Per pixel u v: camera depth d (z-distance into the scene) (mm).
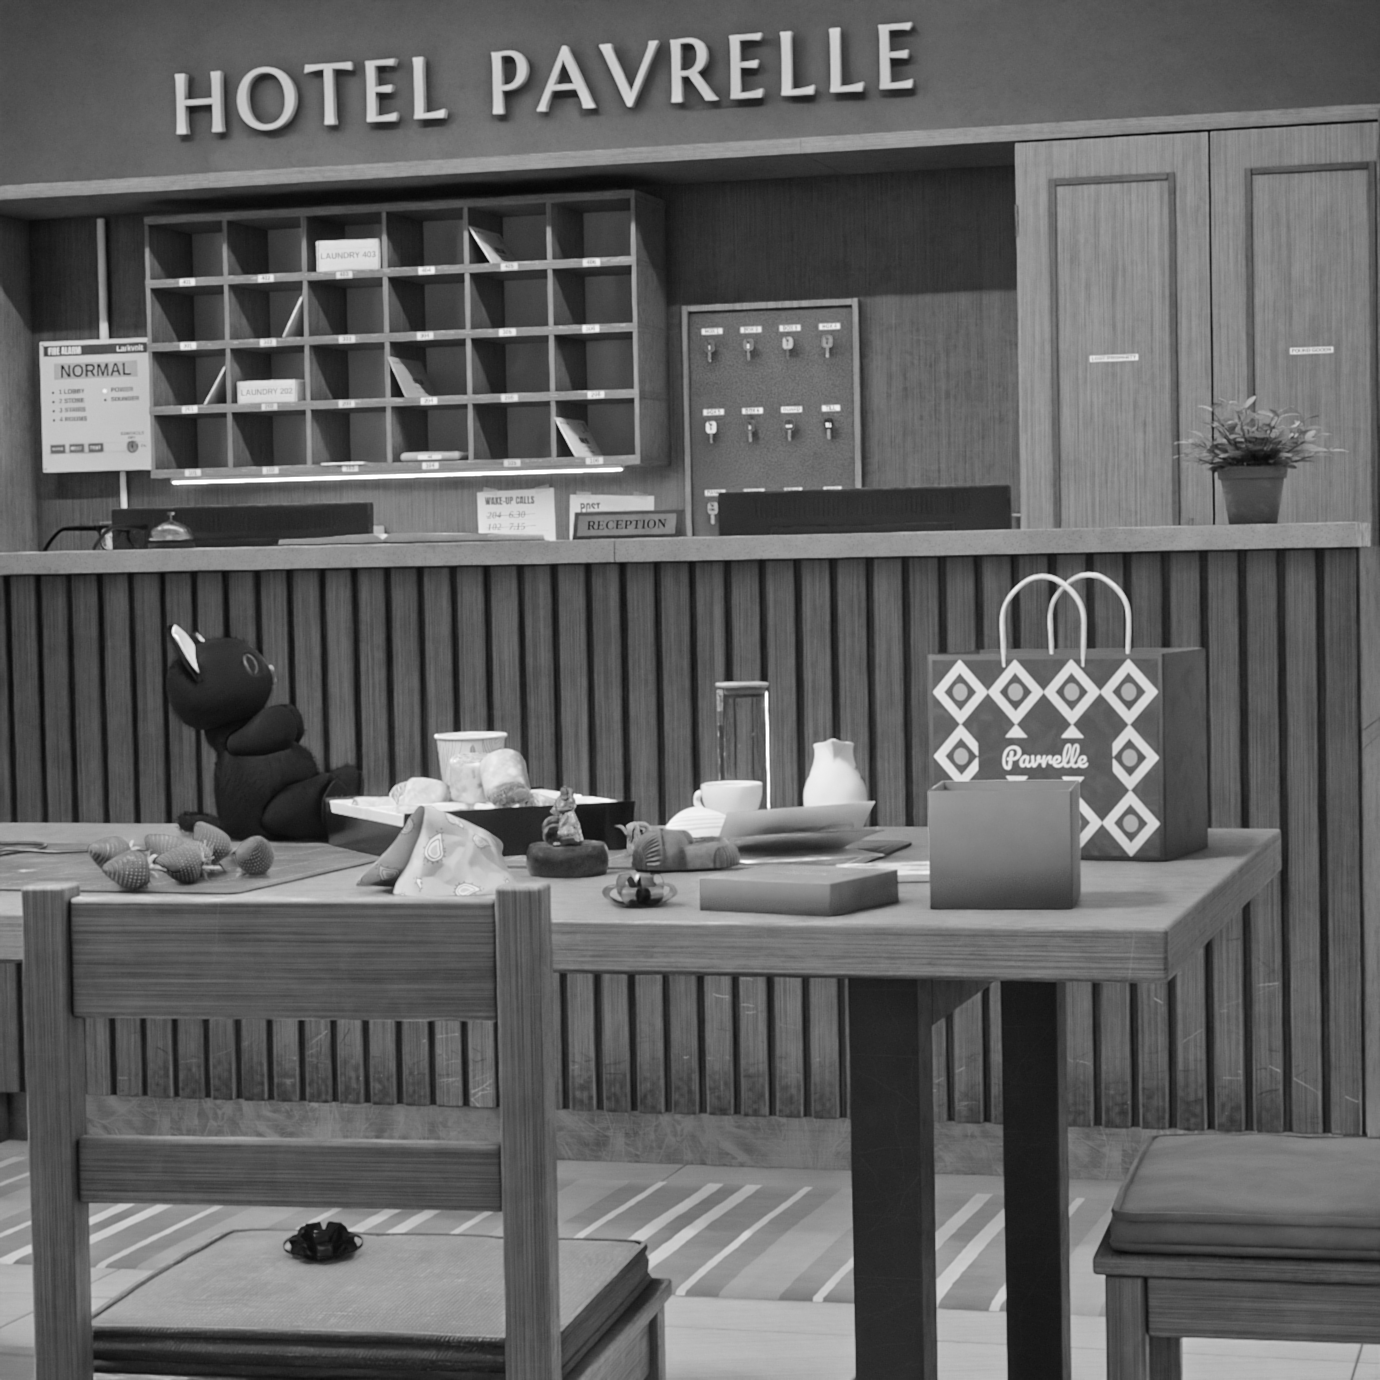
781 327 7684
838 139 7200
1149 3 7431
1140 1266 2697
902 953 2521
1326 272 6905
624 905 2690
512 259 7819
